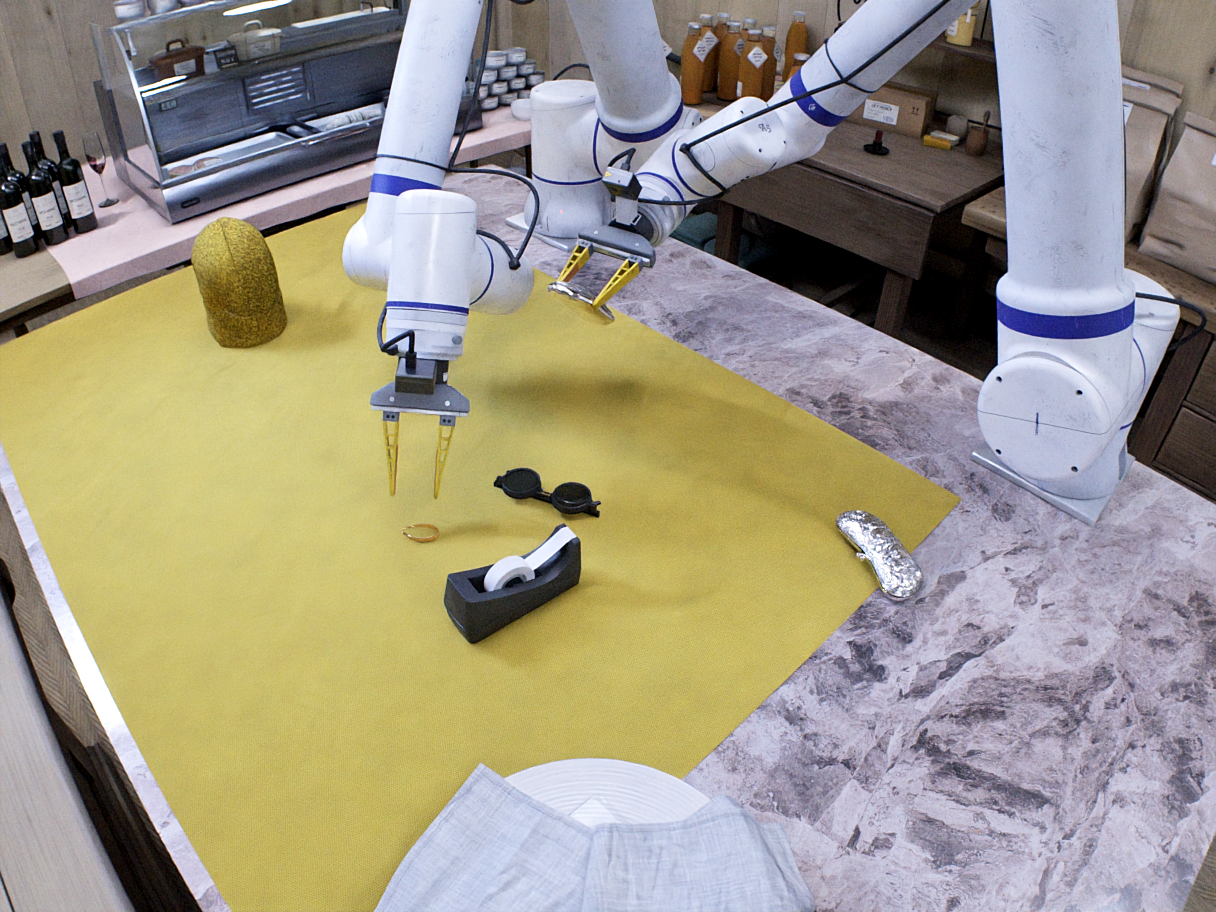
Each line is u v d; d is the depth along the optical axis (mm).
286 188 2244
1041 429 862
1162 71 2137
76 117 3539
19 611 1917
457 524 1019
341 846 695
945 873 682
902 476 1106
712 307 1453
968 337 3059
